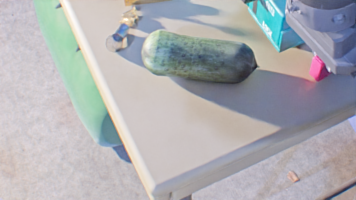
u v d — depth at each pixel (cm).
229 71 70.4
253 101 72.1
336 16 57.2
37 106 152.6
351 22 59.1
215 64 70.1
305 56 77.8
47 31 147.4
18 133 146.4
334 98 73.5
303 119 71.1
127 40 76.7
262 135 68.9
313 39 65.7
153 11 80.7
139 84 72.1
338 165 149.7
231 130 68.9
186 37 71.4
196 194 140.5
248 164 70.8
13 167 139.6
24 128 147.6
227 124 69.5
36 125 148.6
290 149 151.7
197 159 65.9
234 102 71.7
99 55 74.6
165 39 70.5
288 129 70.0
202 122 69.3
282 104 72.2
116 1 81.3
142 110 69.6
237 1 83.5
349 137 155.8
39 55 164.2
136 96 70.9
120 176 141.6
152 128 68.0
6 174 138.1
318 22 58.3
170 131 68.0
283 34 73.6
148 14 80.2
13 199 133.9
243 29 80.0
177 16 80.5
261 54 77.3
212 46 70.8
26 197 134.7
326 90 74.3
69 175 140.1
